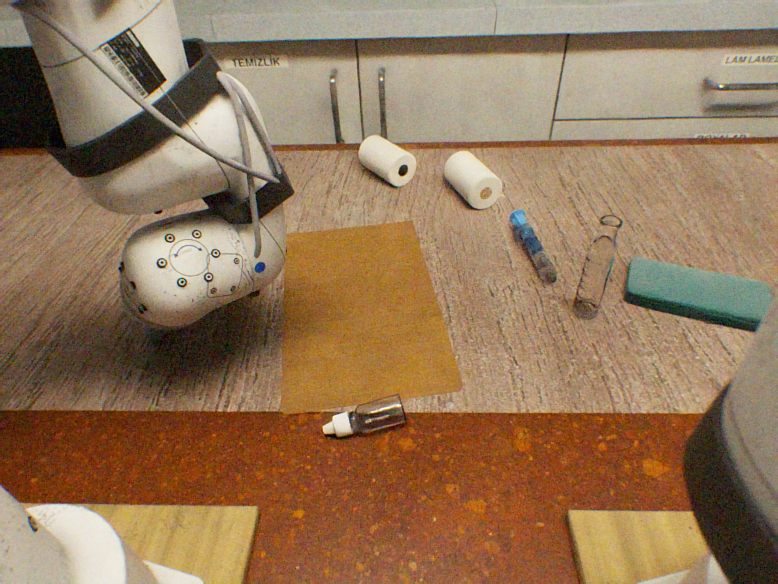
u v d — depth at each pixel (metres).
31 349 0.531
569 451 0.427
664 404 0.457
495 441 0.436
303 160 0.825
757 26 0.808
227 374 0.498
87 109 0.289
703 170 0.764
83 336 0.543
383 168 0.733
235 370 0.501
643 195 0.717
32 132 1.658
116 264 0.634
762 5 0.788
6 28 0.837
